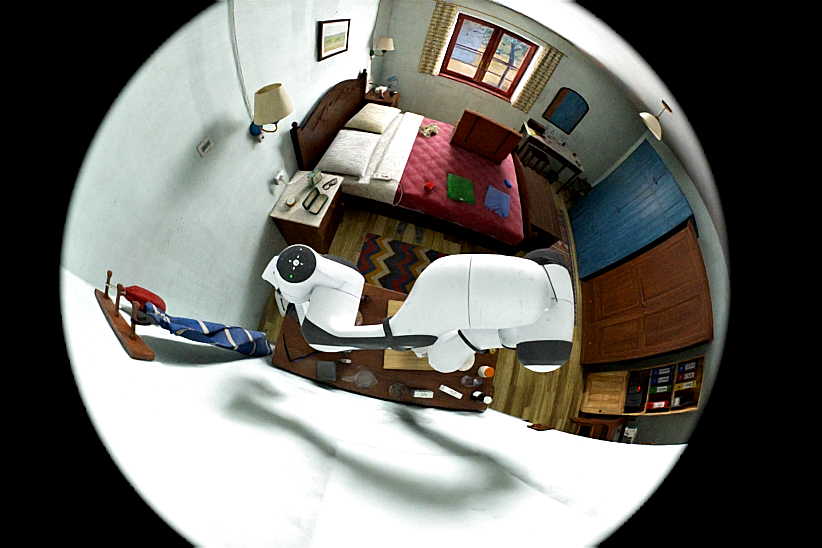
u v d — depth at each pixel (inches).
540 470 9.16
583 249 90.65
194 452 4.12
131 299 11.07
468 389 35.27
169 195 17.61
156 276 18.87
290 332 34.15
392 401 34.04
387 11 37.37
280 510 3.76
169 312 22.84
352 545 2.92
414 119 77.82
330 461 9.67
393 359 34.76
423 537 3.81
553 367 10.12
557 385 71.31
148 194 13.11
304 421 14.95
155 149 10.74
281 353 32.75
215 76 12.52
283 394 20.05
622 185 57.63
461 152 74.32
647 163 35.55
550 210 73.62
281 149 44.61
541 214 71.32
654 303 38.80
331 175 57.84
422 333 11.59
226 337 21.71
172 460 2.51
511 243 69.65
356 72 58.09
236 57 12.92
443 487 8.47
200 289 31.59
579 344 79.22
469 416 30.41
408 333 11.76
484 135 63.12
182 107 11.03
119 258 10.18
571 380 72.82
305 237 61.05
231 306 44.55
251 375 21.51
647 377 37.26
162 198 16.31
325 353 34.06
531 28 27.42
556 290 10.83
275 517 3.20
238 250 42.83
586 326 79.09
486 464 11.81
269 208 51.12
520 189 73.84
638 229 49.90
